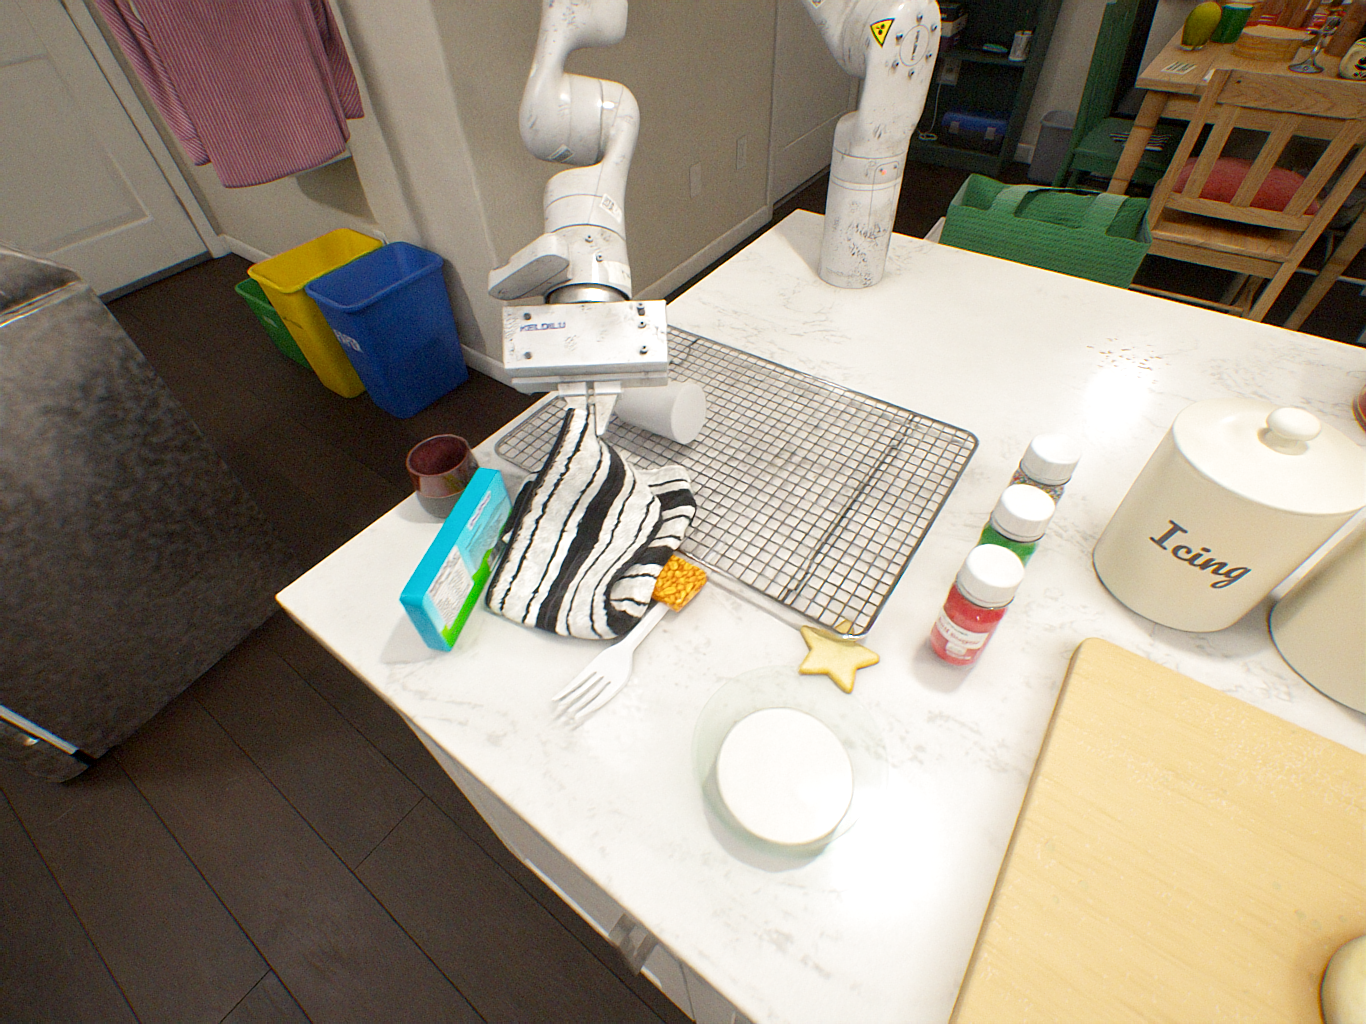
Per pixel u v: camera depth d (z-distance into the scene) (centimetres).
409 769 141.0
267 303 245.4
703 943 40.3
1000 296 89.1
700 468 68.9
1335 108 156.0
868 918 40.8
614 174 55.3
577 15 52.3
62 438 115.9
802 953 39.8
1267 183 184.7
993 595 44.4
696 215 266.2
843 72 328.0
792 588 58.0
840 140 80.6
